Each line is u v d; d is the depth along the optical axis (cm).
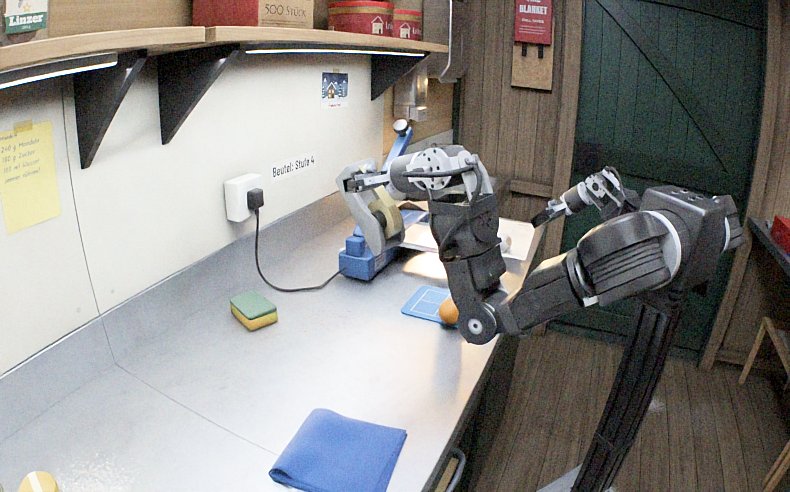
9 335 52.3
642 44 176.6
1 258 49.9
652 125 190.6
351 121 137.8
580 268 55.1
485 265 61.7
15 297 53.0
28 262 54.7
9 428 51.7
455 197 67.9
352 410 68.1
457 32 174.5
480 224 61.1
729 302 193.1
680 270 52.9
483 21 207.8
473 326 63.9
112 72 50.5
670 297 58.8
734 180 177.2
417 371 77.4
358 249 103.5
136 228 74.8
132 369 72.7
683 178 190.0
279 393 70.8
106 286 70.3
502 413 171.4
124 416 61.8
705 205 52.6
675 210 54.2
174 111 72.0
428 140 201.0
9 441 50.8
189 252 88.6
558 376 215.9
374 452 59.3
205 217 91.1
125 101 66.2
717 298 201.8
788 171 161.8
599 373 216.4
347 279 108.1
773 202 171.1
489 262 62.7
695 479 144.6
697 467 150.3
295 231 122.0
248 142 98.4
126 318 75.2
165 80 70.6
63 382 62.6
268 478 54.8
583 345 240.0
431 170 62.4
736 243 59.9
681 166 188.6
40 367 58.0
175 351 79.0
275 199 112.0
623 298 48.3
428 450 60.7
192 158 84.2
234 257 101.4
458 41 177.5
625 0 173.3
